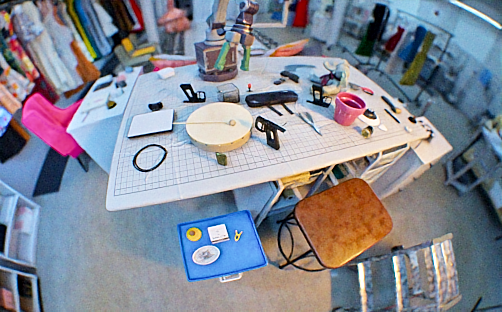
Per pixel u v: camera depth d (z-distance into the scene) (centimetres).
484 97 227.8
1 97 66.2
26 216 96.5
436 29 290.1
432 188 159.6
